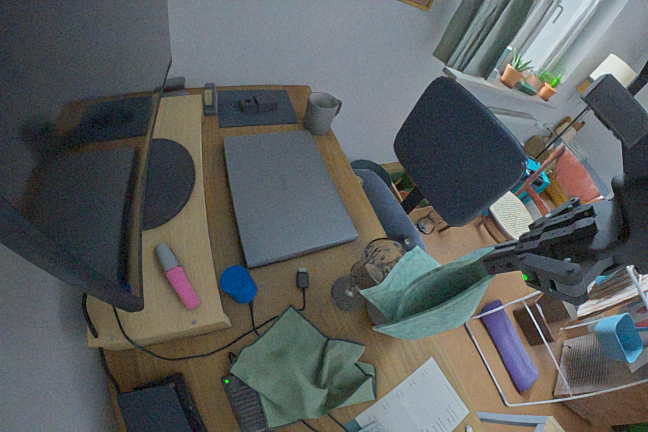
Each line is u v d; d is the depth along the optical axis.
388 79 0.979
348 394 0.312
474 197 0.697
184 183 0.362
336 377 0.344
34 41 0.055
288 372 0.294
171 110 0.457
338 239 0.479
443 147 0.751
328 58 0.791
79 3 0.084
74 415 0.137
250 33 0.608
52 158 0.082
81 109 0.111
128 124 0.200
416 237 0.890
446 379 0.391
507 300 1.448
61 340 0.180
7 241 0.050
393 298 0.304
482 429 0.338
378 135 1.276
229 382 0.272
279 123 0.659
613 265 0.109
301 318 0.388
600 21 1.171
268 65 0.722
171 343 0.291
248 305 0.374
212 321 0.274
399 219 0.913
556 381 1.148
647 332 0.570
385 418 0.322
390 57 0.885
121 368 0.234
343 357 0.343
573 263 0.128
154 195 0.330
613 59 1.219
